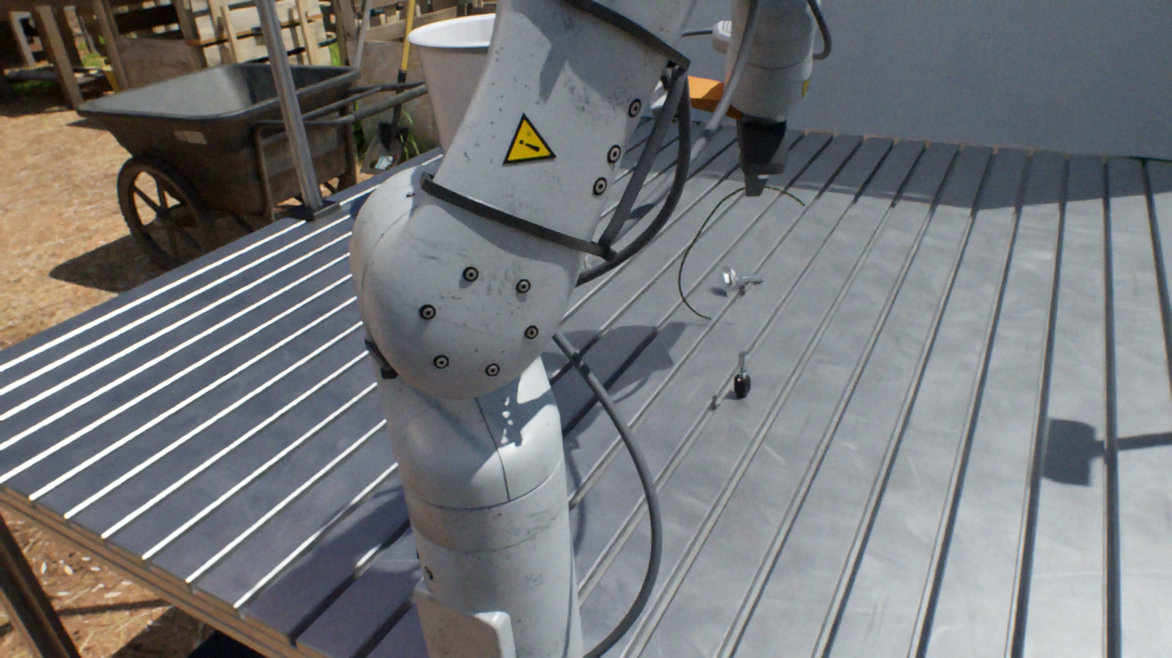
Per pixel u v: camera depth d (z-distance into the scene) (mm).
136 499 701
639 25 316
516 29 313
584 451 720
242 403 831
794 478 670
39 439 791
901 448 695
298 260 1145
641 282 1010
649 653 529
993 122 1377
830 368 812
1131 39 1226
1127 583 551
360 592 591
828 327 883
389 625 572
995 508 624
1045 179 1234
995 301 934
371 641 557
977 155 1350
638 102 340
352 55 4354
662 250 1091
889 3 1371
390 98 2784
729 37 734
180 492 705
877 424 727
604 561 613
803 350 846
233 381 865
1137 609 531
